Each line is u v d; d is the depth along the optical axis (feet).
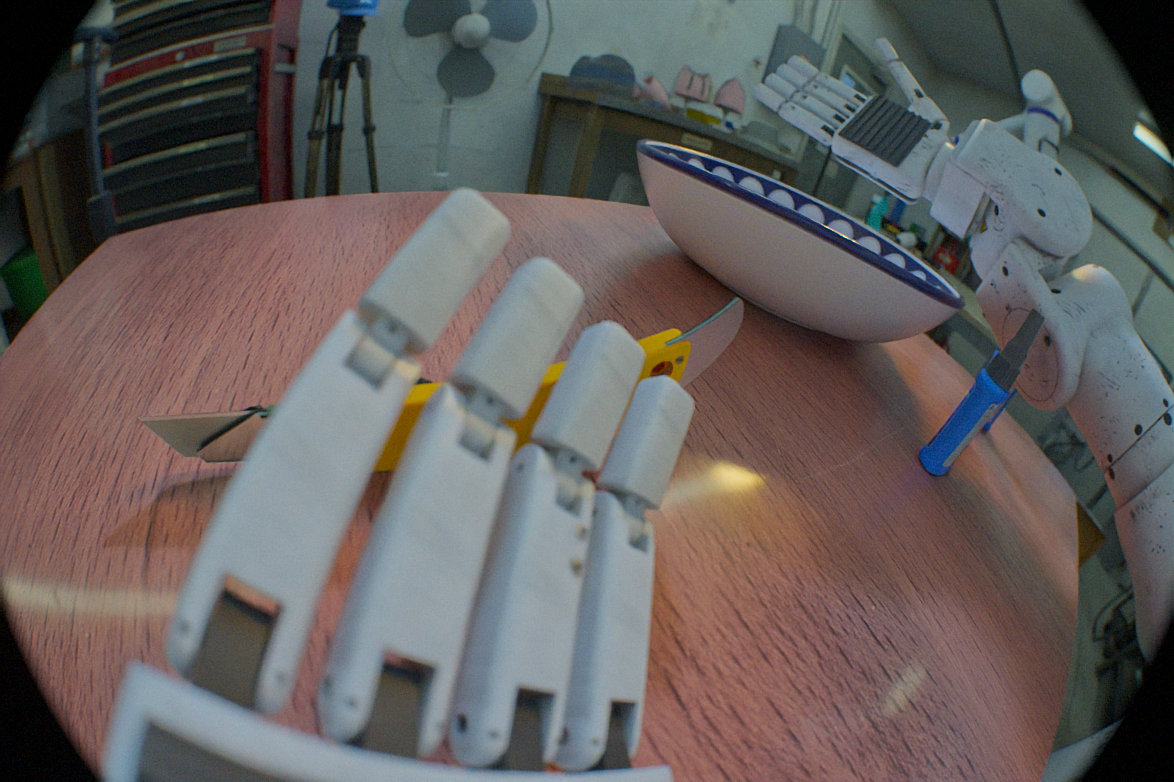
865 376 0.811
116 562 0.181
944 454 0.554
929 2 4.234
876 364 0.889
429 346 0.200
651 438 0.289
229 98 2.117
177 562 0.220
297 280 0.599
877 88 7.254
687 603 0.340
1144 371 0.245
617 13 4.605
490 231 0.221
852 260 0.566
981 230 0.637
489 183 5.881
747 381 0.657
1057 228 0.392
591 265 0.878
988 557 0.439
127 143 1.778
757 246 0.663
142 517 0.228
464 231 0.210
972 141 0.510
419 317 0.191
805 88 0.884
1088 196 4.247
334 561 0.289
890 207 10.643
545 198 1.260
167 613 0.184
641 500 0.286
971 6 3.257
